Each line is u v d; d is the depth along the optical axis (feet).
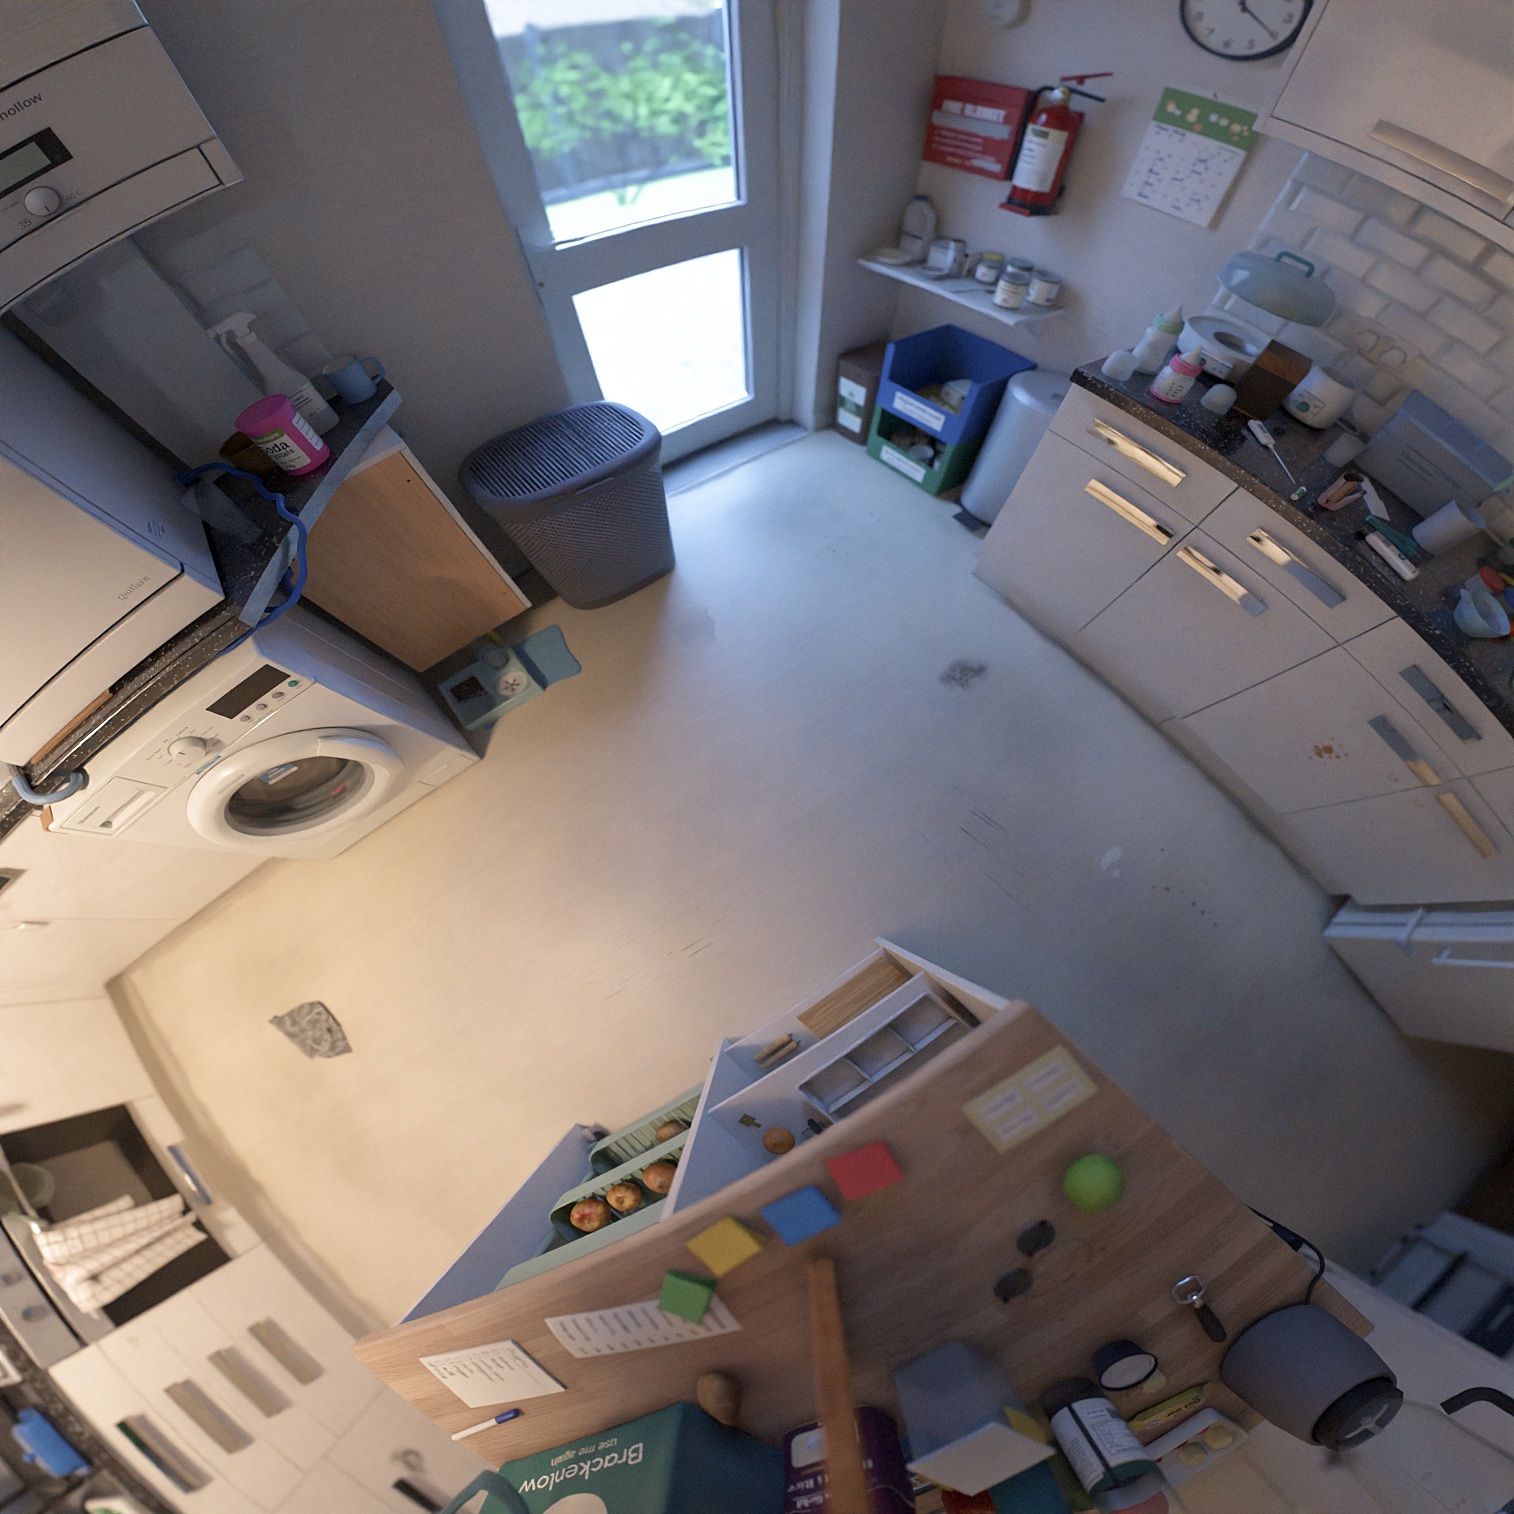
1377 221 1.620
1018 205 3.039
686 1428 0.945
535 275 3.414
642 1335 1.215
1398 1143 3.251
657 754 5.119
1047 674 5.321
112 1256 1.696
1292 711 3.478
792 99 2.660
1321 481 2.562
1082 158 2.585
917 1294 1.271
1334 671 2.979
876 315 5.263
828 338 5.270
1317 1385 0.626
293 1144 3.733
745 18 1.899
